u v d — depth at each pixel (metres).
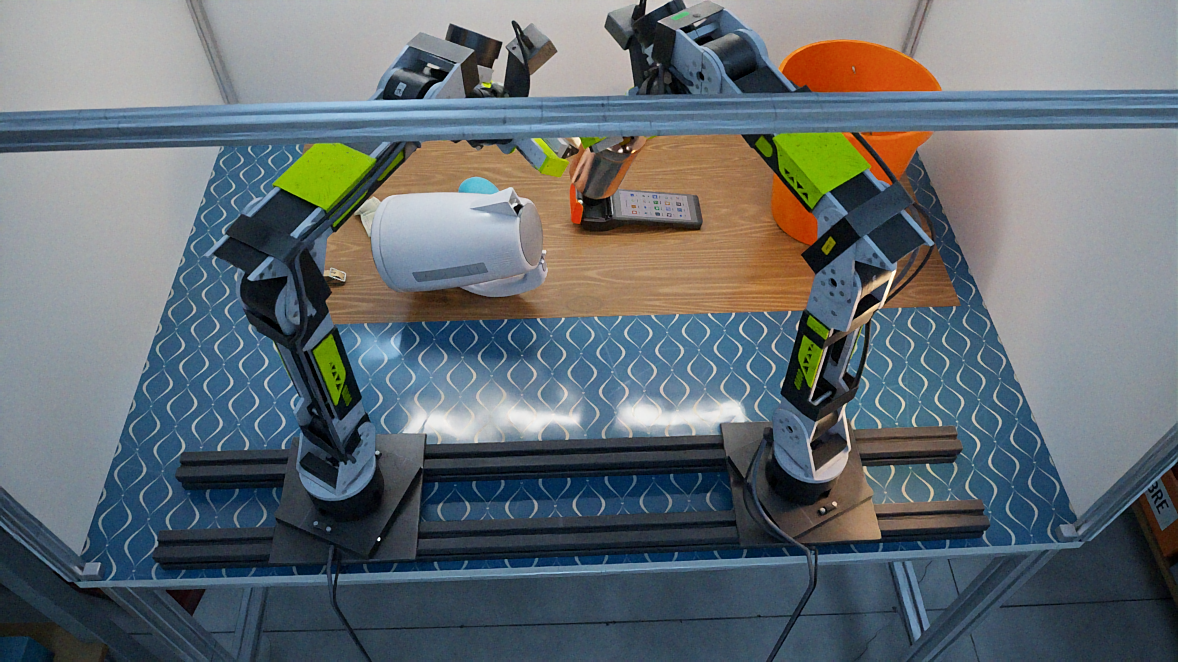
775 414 1.050
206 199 1.545
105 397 1.191
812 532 1.099
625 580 1.908
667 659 1.799
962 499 1.182
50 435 1.056
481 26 1.582
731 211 1.539
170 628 1.263
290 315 0.803
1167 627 1.847
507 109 0.551
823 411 0.984
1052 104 0.563
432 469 1.159
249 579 1.106
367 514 1.092
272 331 0.825
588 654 1.804
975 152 1.423
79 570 1.075
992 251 1.378
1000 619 1.858
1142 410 1.025
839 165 0.811
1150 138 0.995
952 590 1.899
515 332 1.359
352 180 0.804
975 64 1.411
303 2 1.525
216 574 1.101
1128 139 1.035
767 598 1.885
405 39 1.596
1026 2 1.249
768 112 0.554
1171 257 0.967
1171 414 0.974
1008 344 1.336
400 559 1.070
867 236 0.782
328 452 1.004
